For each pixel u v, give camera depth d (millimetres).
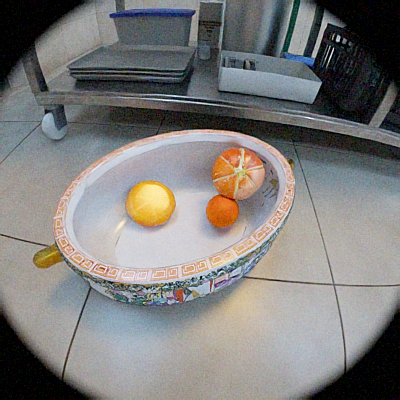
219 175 394
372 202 573
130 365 305
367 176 652
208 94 561
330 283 413
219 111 563
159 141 401
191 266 238
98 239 397
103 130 732
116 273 227
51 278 386
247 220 469
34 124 755
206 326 353
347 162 693
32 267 396
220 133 423
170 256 403
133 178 451
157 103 564
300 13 1329
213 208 399
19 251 415
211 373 305
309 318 366
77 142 680
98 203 402
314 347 331
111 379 287
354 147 764
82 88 567
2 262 392
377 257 453
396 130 536
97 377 286
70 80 613
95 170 337
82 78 600
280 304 383
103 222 417
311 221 516
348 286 408
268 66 677
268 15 592
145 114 819
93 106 854
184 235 435
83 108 841
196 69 701
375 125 518
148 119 794
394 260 447
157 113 828
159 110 845
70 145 668
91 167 337
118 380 287
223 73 538
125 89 563
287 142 744
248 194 394
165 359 315
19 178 559
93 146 668
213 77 655
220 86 568
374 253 461
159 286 230
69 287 379
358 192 597
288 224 507
